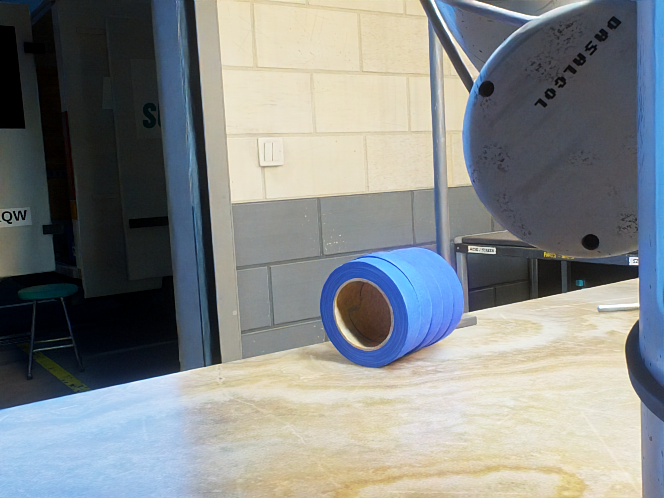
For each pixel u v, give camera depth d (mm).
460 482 496
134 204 4652
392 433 595
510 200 293
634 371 152
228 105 2151
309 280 2347
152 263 4741
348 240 2425
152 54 4662
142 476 537
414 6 2525
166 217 4765
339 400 690
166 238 4785
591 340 868
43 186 4479
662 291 142
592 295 1157
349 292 831
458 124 2674
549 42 278
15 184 4381
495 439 570
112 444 607
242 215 2198
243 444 589
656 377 147
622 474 496
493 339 899
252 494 495
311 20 2295
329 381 755
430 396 687
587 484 483
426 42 2565
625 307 1013
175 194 2201
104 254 4618
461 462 529
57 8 4383
